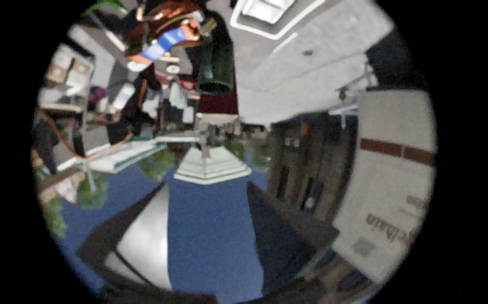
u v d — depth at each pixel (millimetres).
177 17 101
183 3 88
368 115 657
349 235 676
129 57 143
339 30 342
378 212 407
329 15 249
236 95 443
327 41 572
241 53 336
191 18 118
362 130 766
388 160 421
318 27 451
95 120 1795
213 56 256
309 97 2442
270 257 50
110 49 127
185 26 133
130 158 3354
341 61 754
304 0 59
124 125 204
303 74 1457
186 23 128
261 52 316
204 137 2157
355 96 1419
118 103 713
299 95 2481
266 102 3686
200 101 424
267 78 1898
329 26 369
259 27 174
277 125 10142
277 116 6372
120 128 196
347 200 893
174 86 584
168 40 159
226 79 280
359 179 783
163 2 71
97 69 609
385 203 354
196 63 401
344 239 720
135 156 3753
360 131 786
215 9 132
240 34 231
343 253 616
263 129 14980
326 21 332
